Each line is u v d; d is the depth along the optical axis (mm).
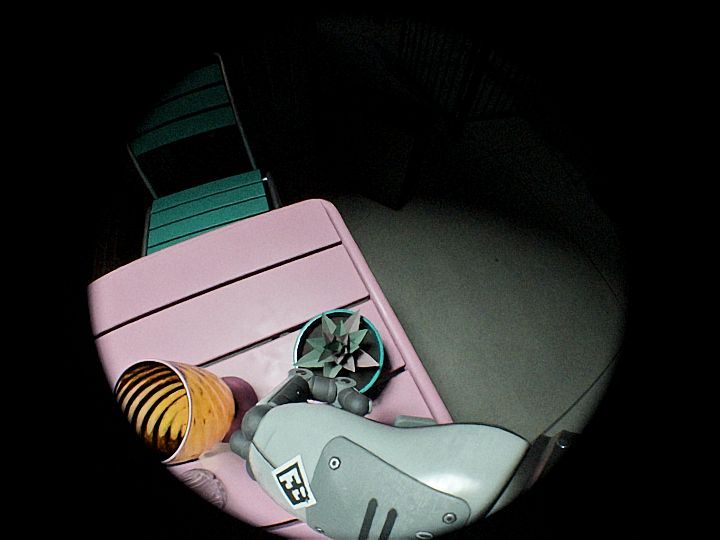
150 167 1160
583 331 1053
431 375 950
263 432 72
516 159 1651
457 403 902
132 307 295
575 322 1074
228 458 225
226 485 212
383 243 1237
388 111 940
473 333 1036
